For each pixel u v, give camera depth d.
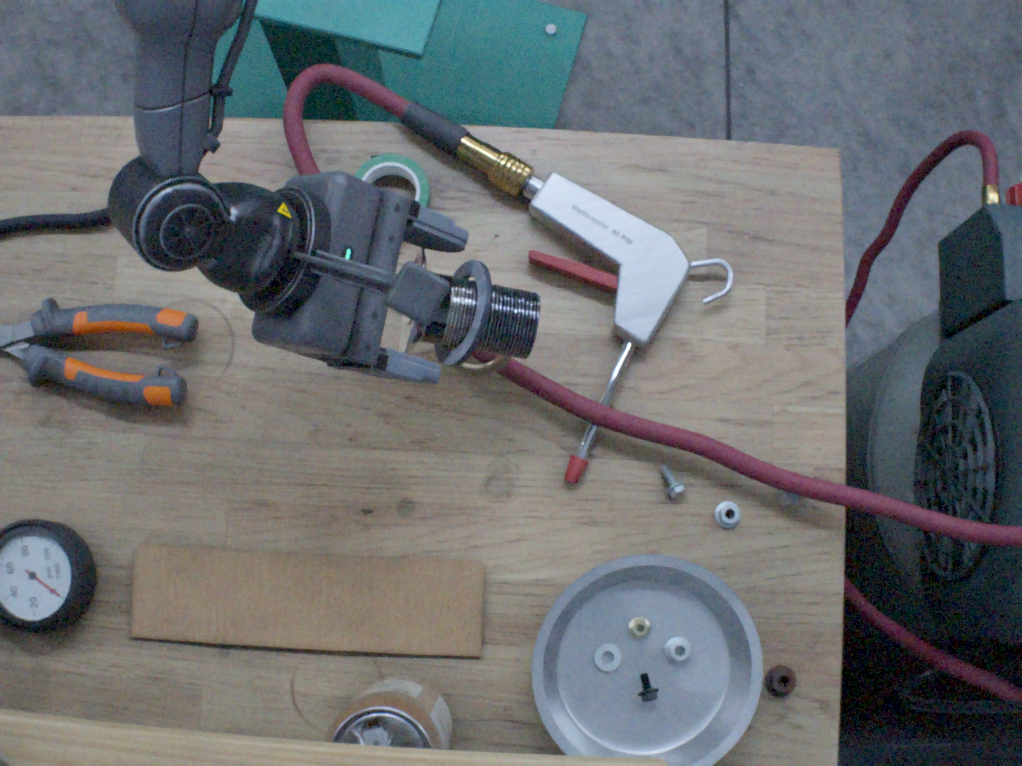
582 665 0.737
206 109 0.532
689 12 1.855
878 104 1.828
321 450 0.774
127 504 0.766
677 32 1.848
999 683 0.791
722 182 0.812
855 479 1.066
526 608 0.756
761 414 0.781
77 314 0.768
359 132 0.817
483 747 0.739
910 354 1.024
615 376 0.771
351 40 0.856
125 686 0.743
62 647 0.747
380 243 0.624
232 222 0.557
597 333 0.791
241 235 0.564
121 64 1.833
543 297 0.795
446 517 0.767
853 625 1.373
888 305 1.765
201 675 0.745
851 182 1.802
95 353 0.786
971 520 0.790
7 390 0.780
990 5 1.868
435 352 0.787
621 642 0.740
